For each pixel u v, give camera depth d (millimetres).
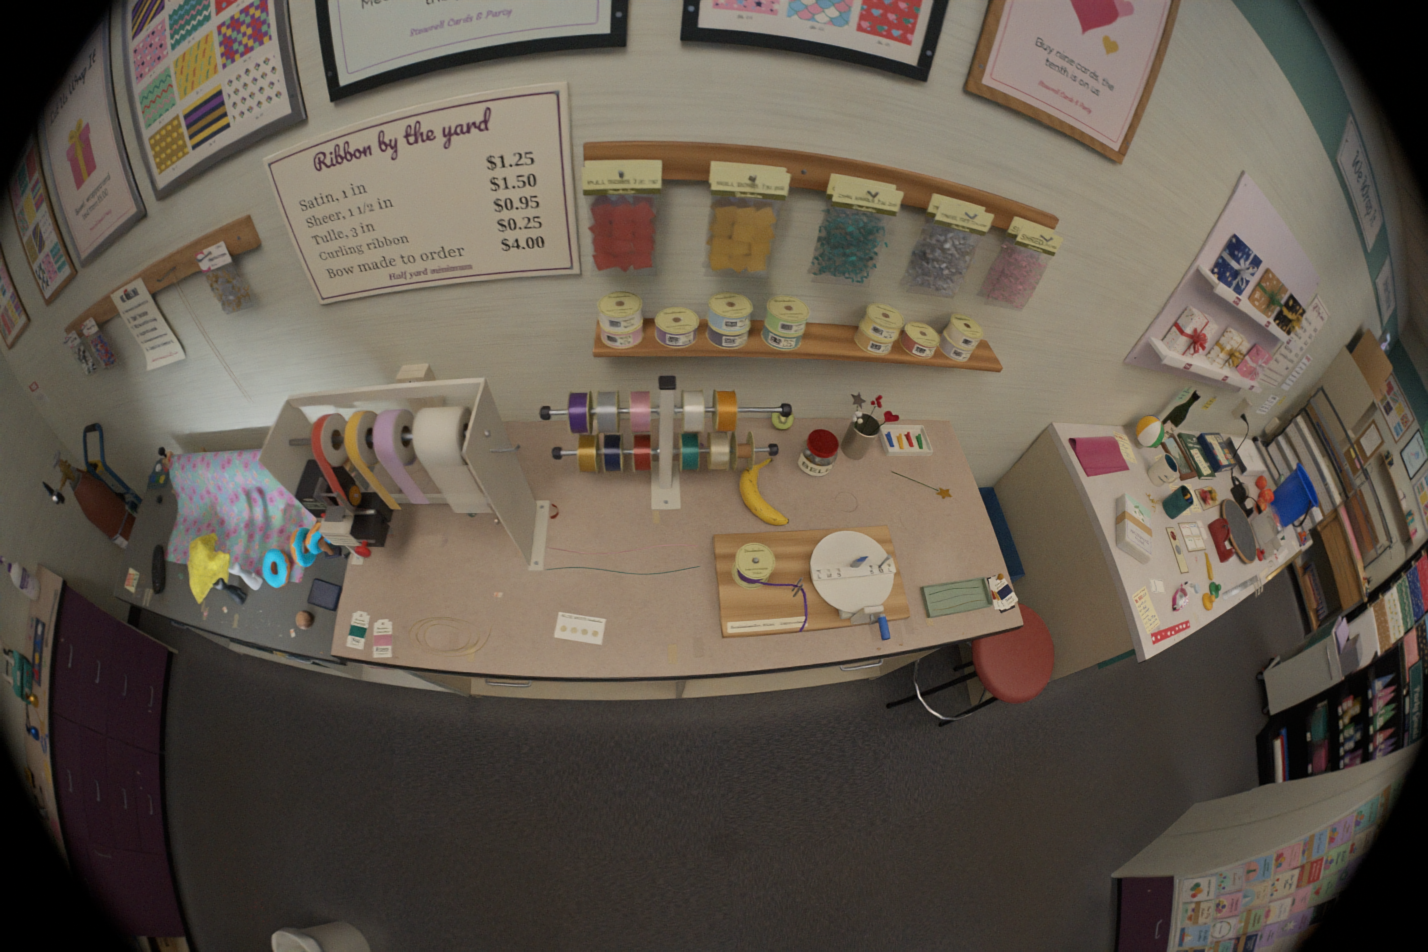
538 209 646
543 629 816
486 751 1366
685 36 445
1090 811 1265
